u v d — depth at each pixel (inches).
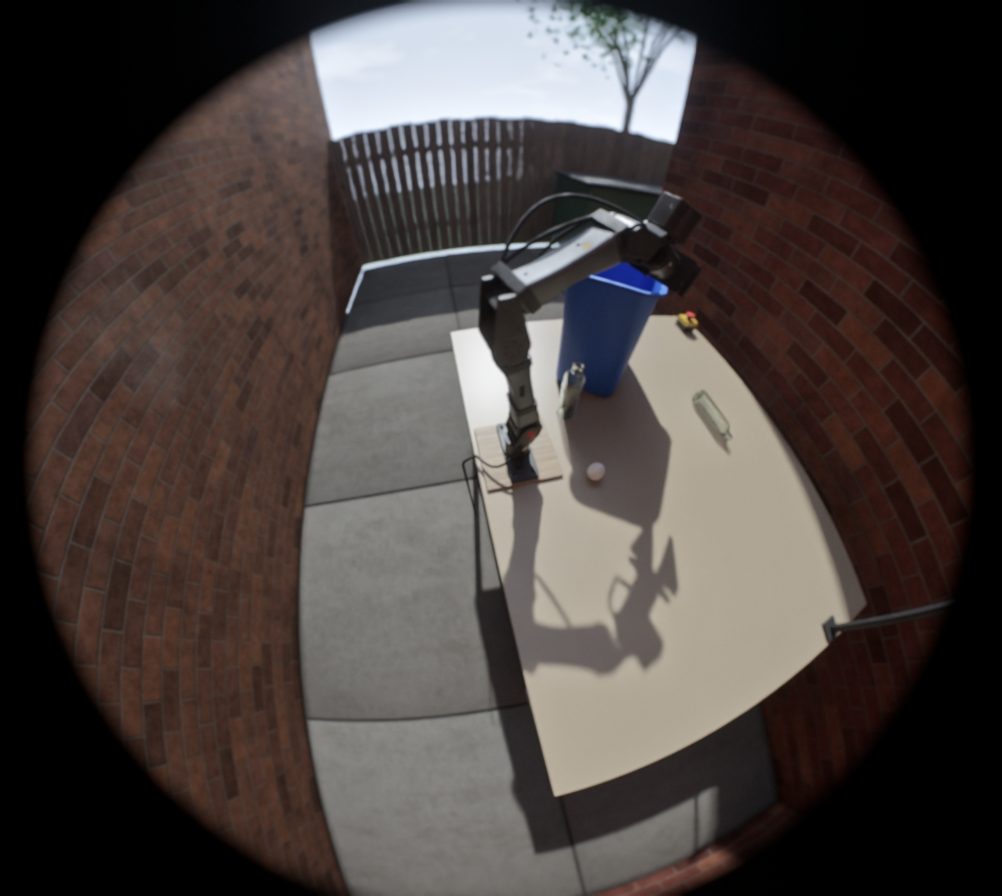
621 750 16.12
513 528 26.61
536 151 100.35
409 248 136.31
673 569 24.03
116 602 15.43
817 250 21.47
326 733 38.59
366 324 104.77
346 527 62.00
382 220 118.74
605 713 17.97
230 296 41.05
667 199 12.02
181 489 29.56
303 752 34.23
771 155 19.87
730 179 28.72
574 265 13.51
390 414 79.15
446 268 130.64
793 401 33.28
